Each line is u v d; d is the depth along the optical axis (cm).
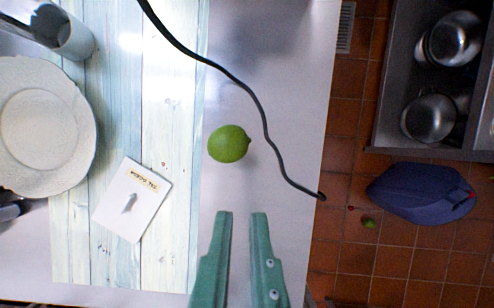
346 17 103.6
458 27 86.7
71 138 29.8
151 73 29.7
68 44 25.8
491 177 110.7
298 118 30.0
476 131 56.6
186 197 32.0
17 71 27.7
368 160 112.6
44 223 33.3
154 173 30.9
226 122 30.4
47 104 29.2
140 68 29.6
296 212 31.8
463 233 116.4
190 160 31.2
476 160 55.9
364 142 111.4
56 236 33.4
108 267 33.9
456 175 77.6
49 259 34.1
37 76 27.8
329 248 119.8
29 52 29.9
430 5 92.8
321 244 119.6
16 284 34.9
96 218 32.1
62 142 29.9
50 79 27.7
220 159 26.0
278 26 28.5
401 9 93.4
